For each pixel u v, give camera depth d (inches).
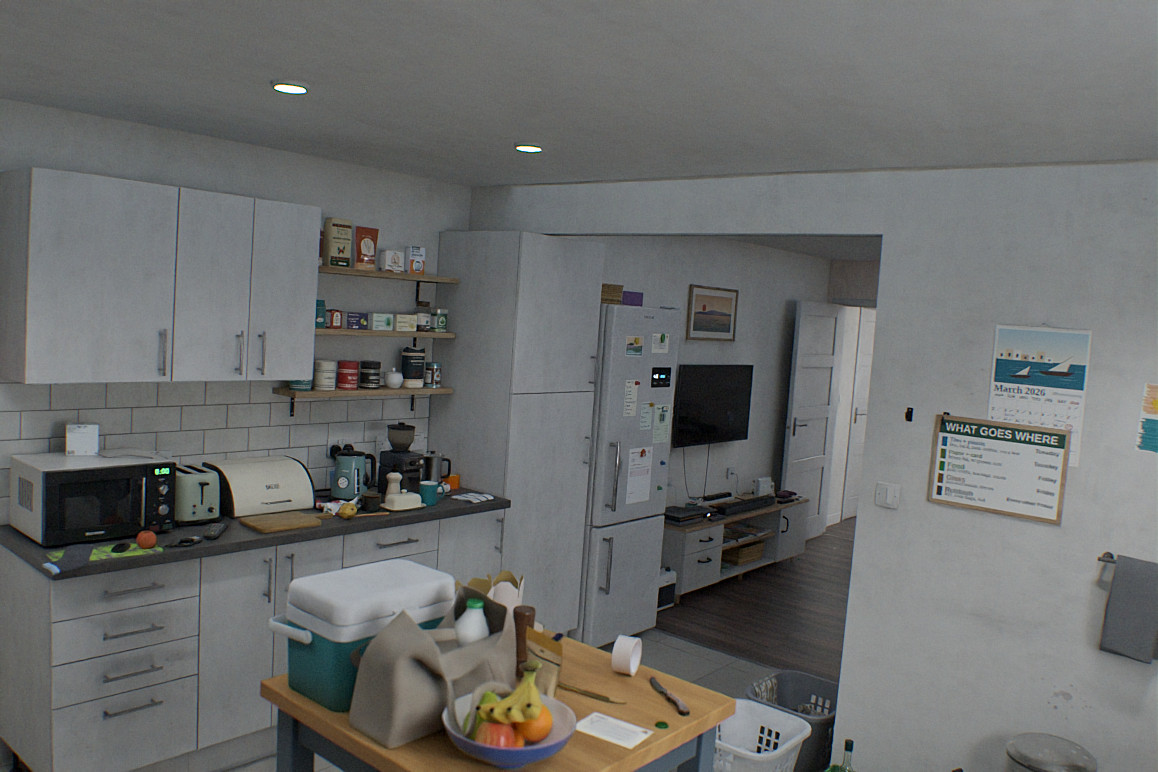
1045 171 115.62
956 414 123.62
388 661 72.25
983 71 78.77
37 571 112.45
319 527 137.98
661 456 200.06
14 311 116.47
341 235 155.29
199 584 124.46
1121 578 107.35
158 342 127.04
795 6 66.63
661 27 74.09
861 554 132.72
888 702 130.15
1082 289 113.05
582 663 92.86
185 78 102.81
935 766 125.68
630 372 188.45
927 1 63.21
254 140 143.82
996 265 119.88
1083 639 113.29
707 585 234.83
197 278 130.44
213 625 126.63
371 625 78.65
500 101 105.55
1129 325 109.62
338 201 161.83
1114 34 66.02
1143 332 108.62
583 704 83.02
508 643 81.30
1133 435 109.49
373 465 159.10
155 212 124.75
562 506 181.52
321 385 156.53
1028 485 117.16
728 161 134.80
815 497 308.34
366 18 76.75
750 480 284.64
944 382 124.63
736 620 218.83
